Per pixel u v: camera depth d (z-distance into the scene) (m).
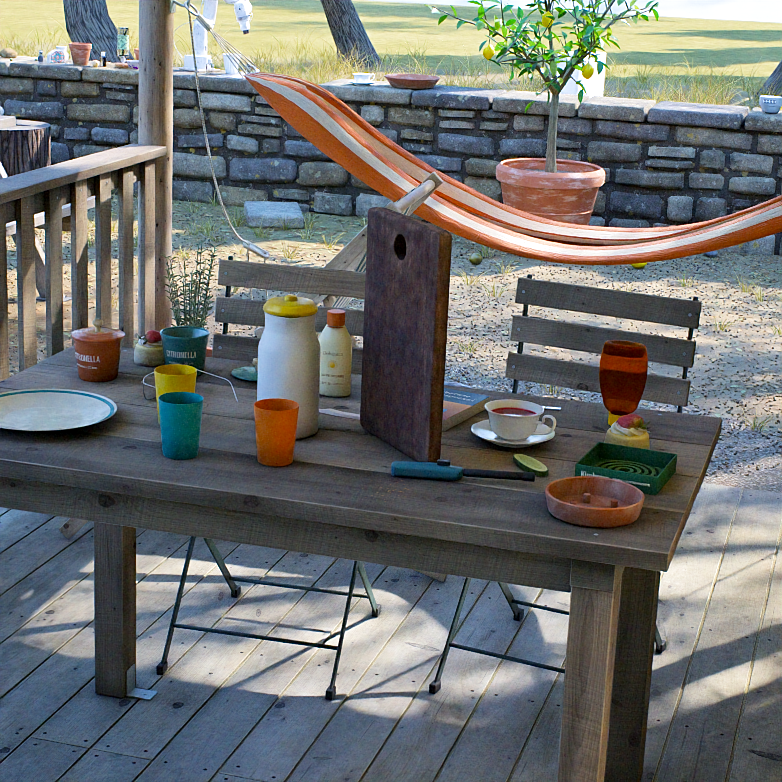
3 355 4.438
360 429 3.031
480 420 3.116
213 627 4.000
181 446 2.814
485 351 6.623
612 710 3.286
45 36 19.529
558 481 2.692
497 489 2.744
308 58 17.882
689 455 2.962
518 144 9.040
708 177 8.799
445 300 2.754
